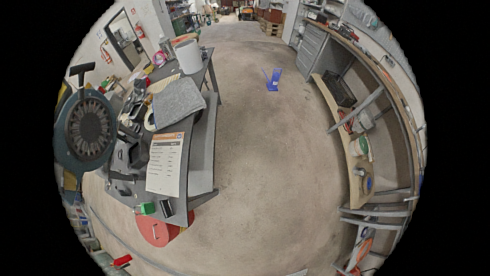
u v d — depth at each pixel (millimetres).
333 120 1059
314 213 721
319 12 394
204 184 664
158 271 411
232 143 971
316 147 942
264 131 1008
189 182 667
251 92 1185
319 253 532
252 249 638
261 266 555
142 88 382
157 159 297
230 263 578
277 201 789
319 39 684
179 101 359
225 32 2220
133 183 258
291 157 916
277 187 831
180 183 274
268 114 1074
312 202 762
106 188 234
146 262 433
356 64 640
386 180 384
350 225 586
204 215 755
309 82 1294
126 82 1651
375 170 589
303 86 1250
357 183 596
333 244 541
